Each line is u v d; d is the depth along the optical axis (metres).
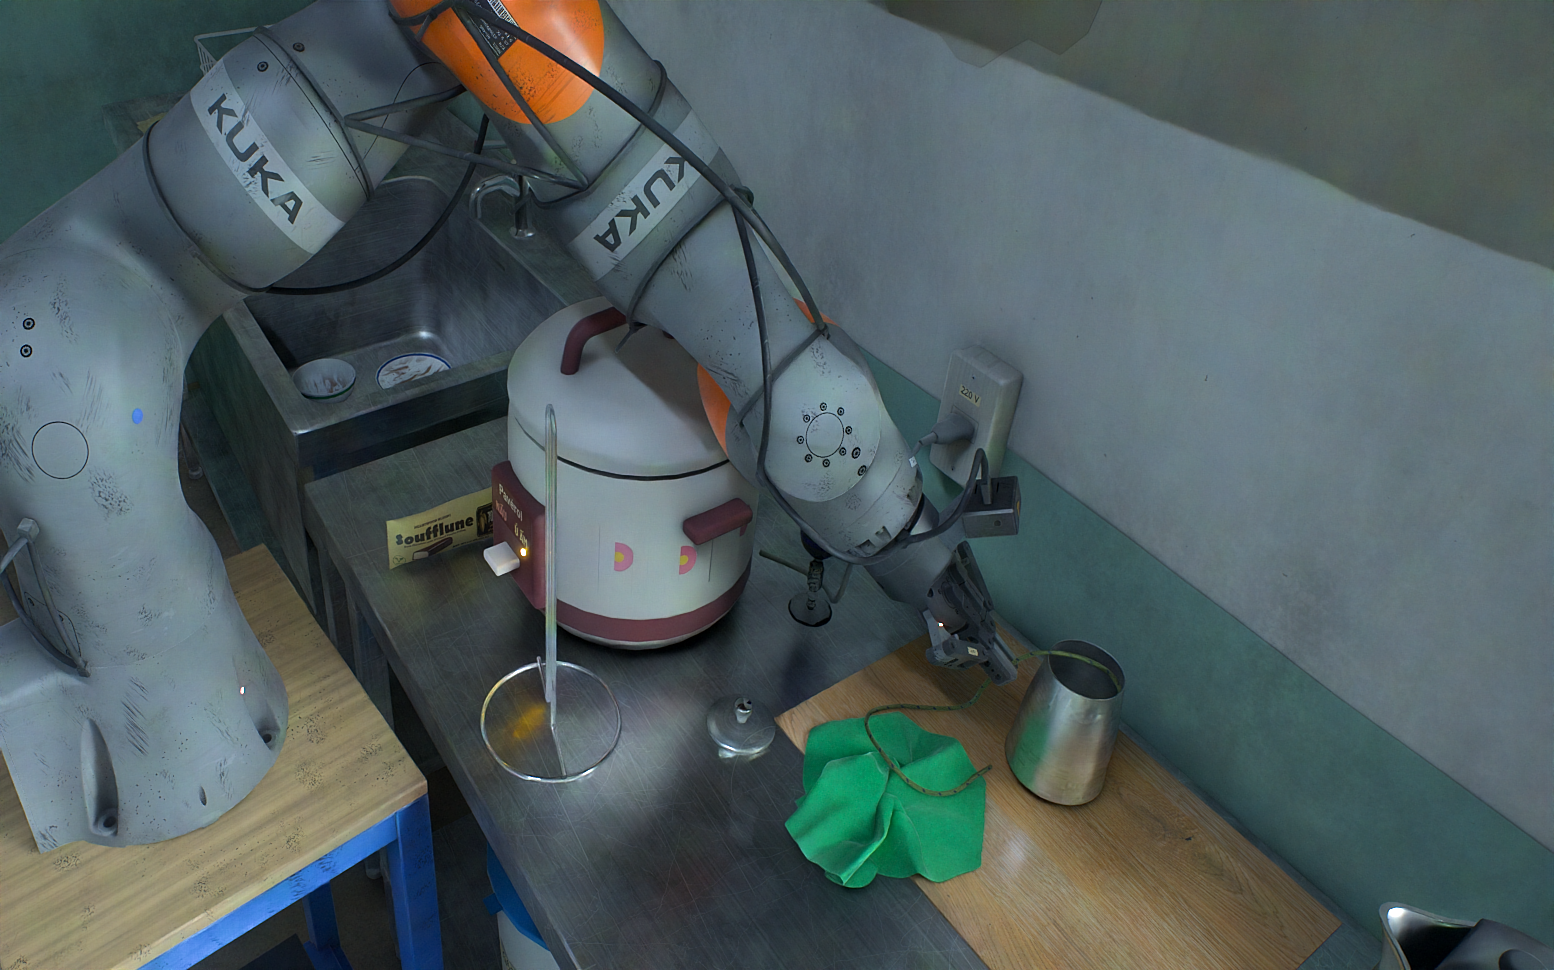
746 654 1.112
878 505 0.859
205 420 2.540
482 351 1.984
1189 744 1.005
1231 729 0.963
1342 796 0.889
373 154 0.802
